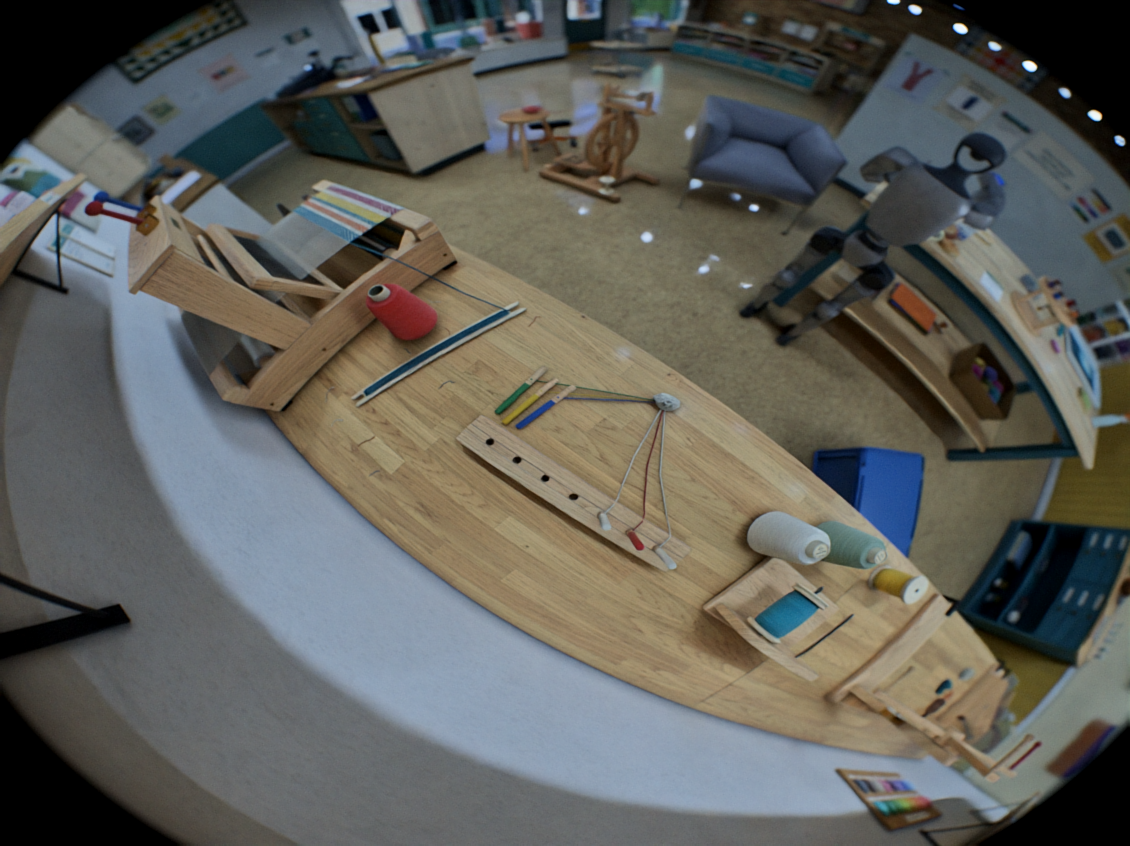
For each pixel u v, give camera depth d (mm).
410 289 622
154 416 302
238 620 198
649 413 596
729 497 573
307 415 608
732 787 232
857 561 409
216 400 482
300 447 599
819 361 1403
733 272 1473
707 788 225
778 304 1433
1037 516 1174
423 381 611
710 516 569
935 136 641
